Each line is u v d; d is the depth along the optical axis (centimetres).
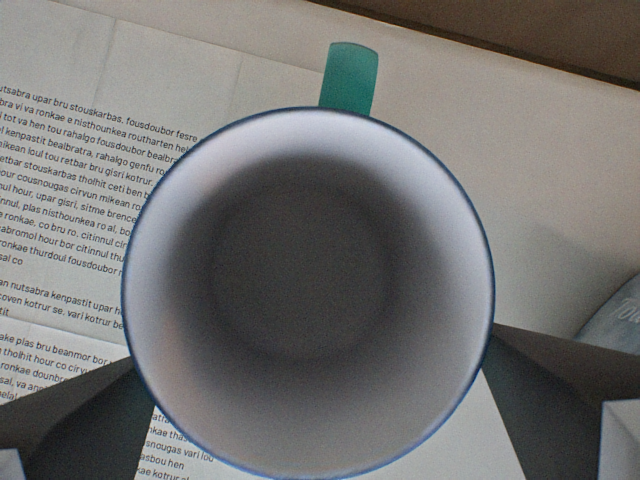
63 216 21.2
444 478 21.6
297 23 21.9
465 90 22.1
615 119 22.4
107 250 21.3
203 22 21.8
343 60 12.6
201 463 21.2
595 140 22.3
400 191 13.6
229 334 18.7
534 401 9.2
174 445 21.2
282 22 21.9
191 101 21.6
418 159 11.5
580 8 30.7
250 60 21.8
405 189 13.2
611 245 22.2
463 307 12.1
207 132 21.6
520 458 10.2
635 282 21.3
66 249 21.2
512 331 11.4
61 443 8.1
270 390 15.4
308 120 11.4
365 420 12.5
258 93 21.7
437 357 12.5
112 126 21.4
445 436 21.7
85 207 21.3
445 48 22.2
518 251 22.0
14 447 7.4
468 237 11.6
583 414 7.4
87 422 9.0
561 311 22.0
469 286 11.9
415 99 22.0
